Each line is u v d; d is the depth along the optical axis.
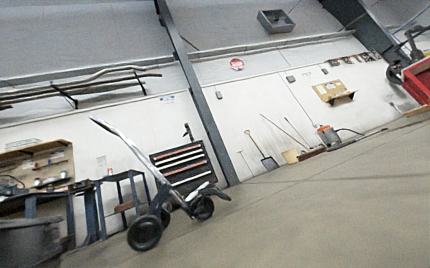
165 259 0.587
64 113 3.067
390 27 6.401
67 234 2.243
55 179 2.542
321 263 0.289
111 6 4.786
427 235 0.264
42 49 3.781
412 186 0.440
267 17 5.596
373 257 0.261
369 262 0.254
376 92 4.636
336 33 5.508
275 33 5.349
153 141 3.086
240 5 5.780
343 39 5.820
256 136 3.456
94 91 3.271
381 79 4.927
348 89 4.517
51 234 0.740
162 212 1.170
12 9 4.150
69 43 3.960
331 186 0.705
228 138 3.341
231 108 3.671
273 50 4.977
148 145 3.039
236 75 4.321
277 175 1.839
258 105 3.819
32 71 3.516
